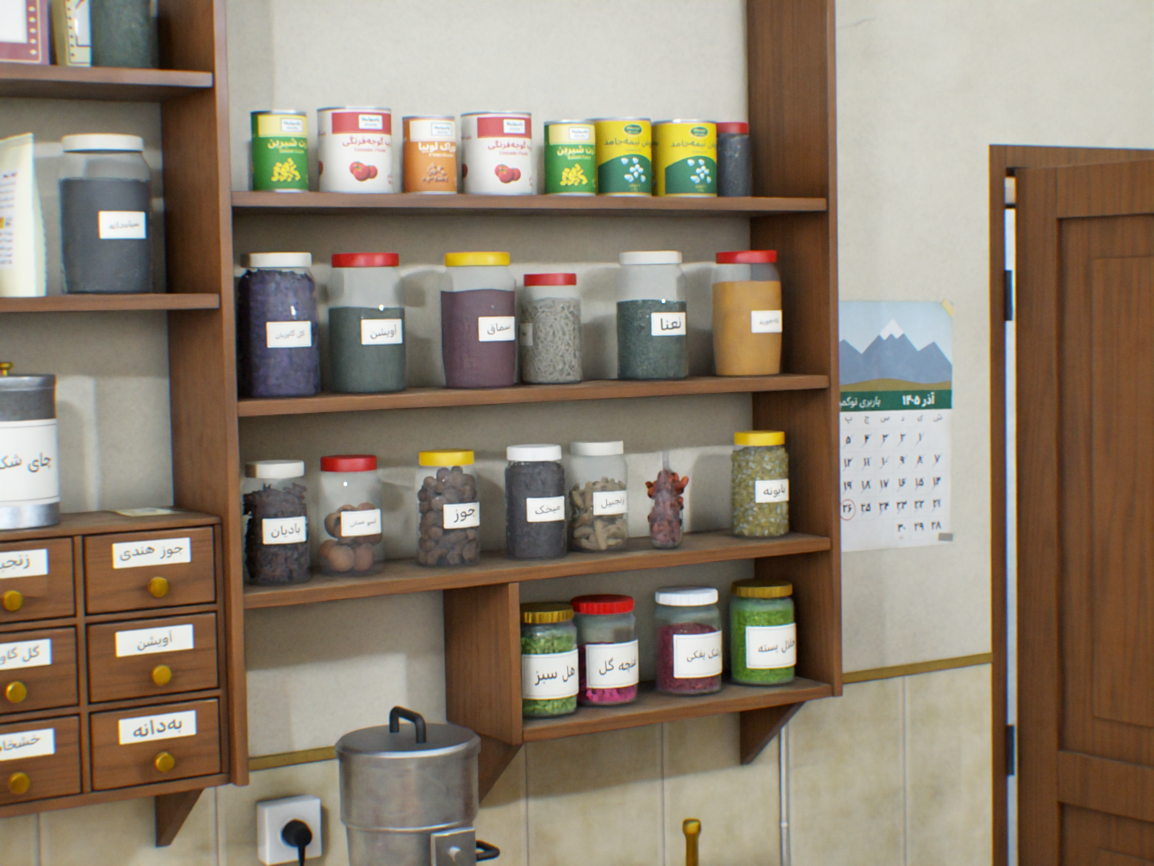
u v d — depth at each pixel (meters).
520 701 2.832
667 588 3.110
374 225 2.905
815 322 3.111
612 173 2.934
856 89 3.348
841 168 3.340
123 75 2.494
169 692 2.576
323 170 2.718
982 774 3.569
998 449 3.551
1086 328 3.439
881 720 3.442
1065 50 3.588
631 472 3.154
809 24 3.085
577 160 2.863
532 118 3.032
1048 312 3.483
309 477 2.871
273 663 2.857
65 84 2.485
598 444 2.961
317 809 2.861
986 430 3.534
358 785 2.603
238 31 2.784
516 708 2.829
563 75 3.056
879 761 3.444
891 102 3.388
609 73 3.098
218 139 2.556
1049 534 3.509
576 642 2.937
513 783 3.071
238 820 2.841
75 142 2.538
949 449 3.491
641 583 3.174
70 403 2.687
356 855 2.631
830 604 3.115
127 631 2.542
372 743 2.634
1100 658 3.448
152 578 2.556
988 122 3.502
